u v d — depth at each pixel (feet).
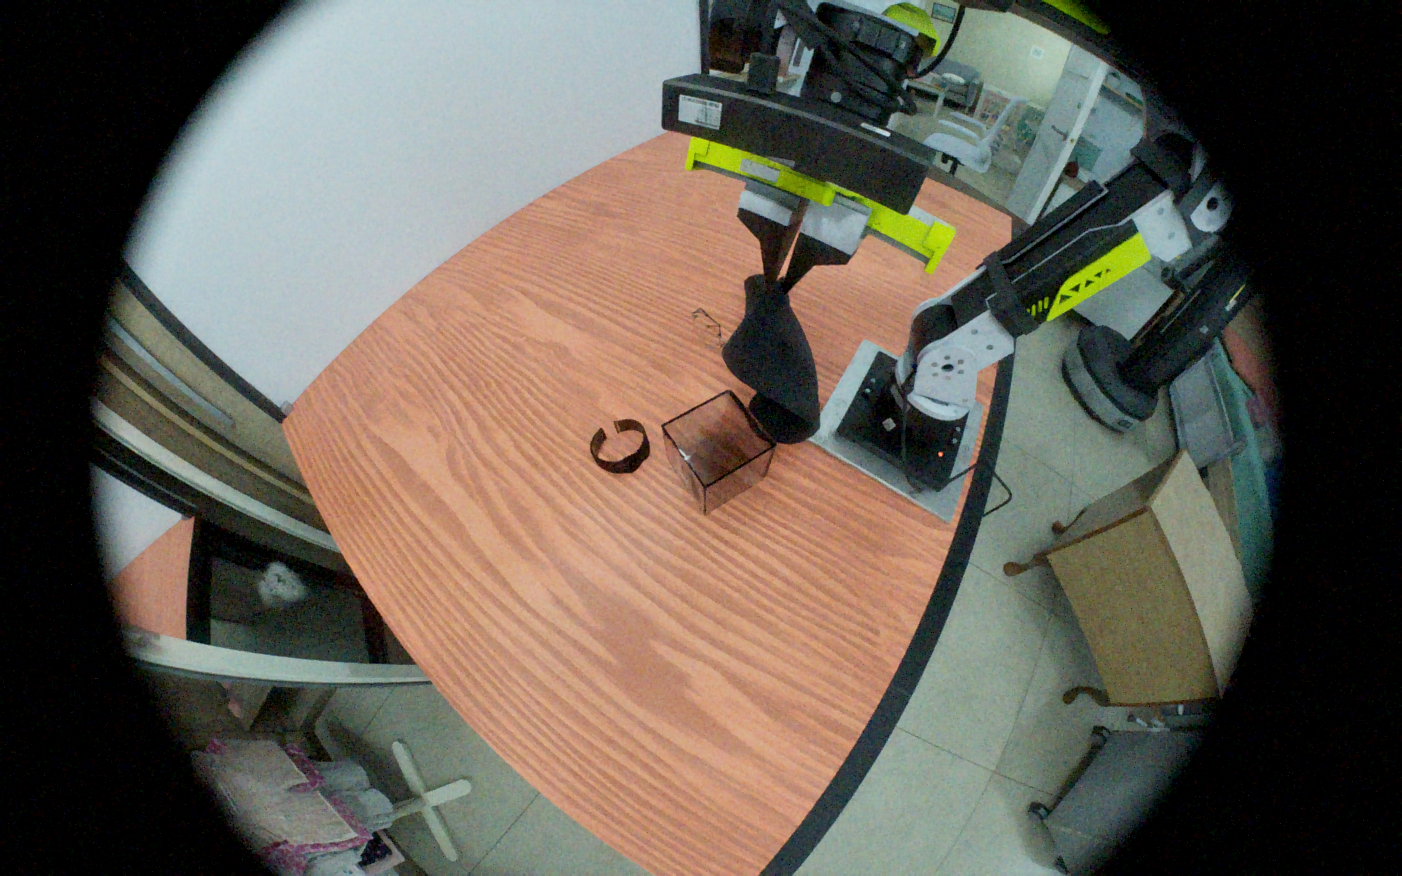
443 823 2.457
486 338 1.779
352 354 1.834
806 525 1.276
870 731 0.948
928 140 6.408
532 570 1.237
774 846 0.787
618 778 0.915
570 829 2.575
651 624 1.146
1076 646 2.968
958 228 2.200
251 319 1.266
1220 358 3.121
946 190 2.517
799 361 0.918
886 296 1.813
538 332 1.770
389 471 1.442
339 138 1.179
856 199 0.664
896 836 2.350
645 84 2.529
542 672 1.075
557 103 2.091
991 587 3.469
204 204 0.760
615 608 1.173
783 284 0.881
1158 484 1.830
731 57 0.518
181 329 0.892
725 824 0.834
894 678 1.021
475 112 1.704
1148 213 0.392
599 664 1.088
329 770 1.820
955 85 12.392
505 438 1.492
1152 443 4.113
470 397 1.604
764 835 0.808
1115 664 2.058
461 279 2.058
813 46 0.436
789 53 0.470
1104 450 4.136
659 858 0.782
